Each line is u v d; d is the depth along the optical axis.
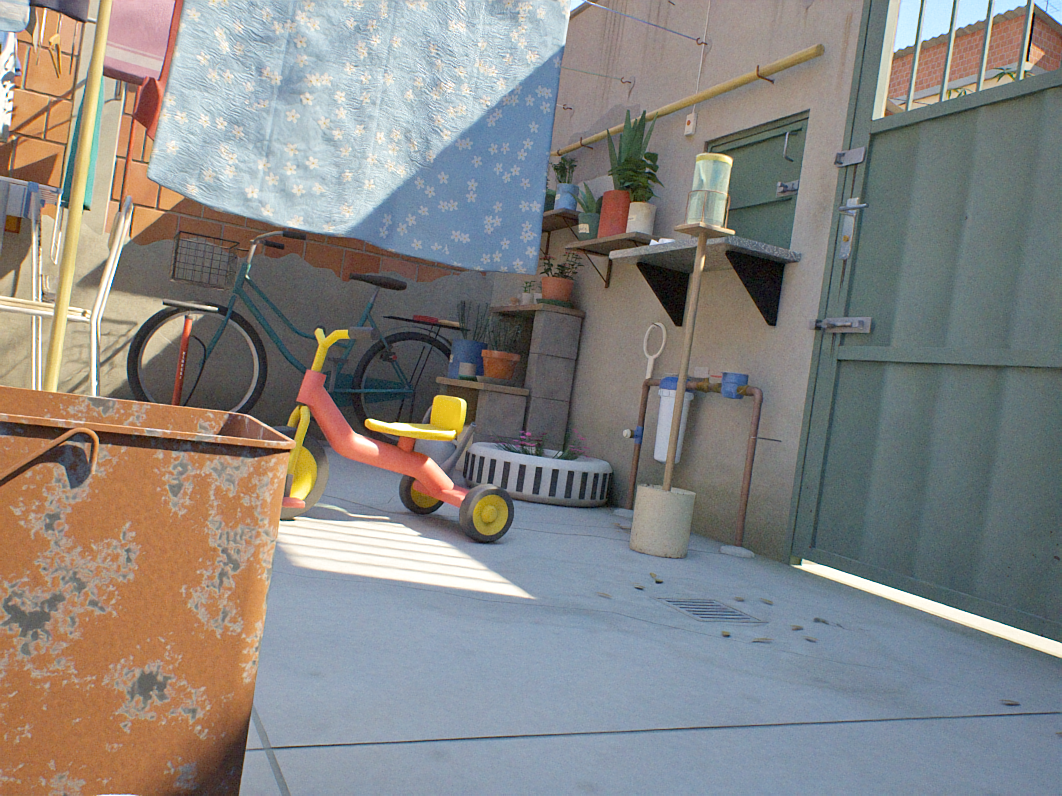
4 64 3.514
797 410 2.697
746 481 2.704
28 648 0.521
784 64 2.878
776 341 2.823
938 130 2.379
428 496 2.587
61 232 4.017
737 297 3.025
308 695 1.063
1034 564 1.988
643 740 1.075
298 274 4.485
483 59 2.986
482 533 2.245
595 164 4.057
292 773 0.857
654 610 1.781
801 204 2.803
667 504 2.446
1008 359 2.091
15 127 3.920
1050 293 2.038
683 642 1.565
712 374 3.091
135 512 0.542
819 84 2.802
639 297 3.578
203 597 0.562
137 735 0.550
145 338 3.900
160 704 0.555
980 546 2.101
